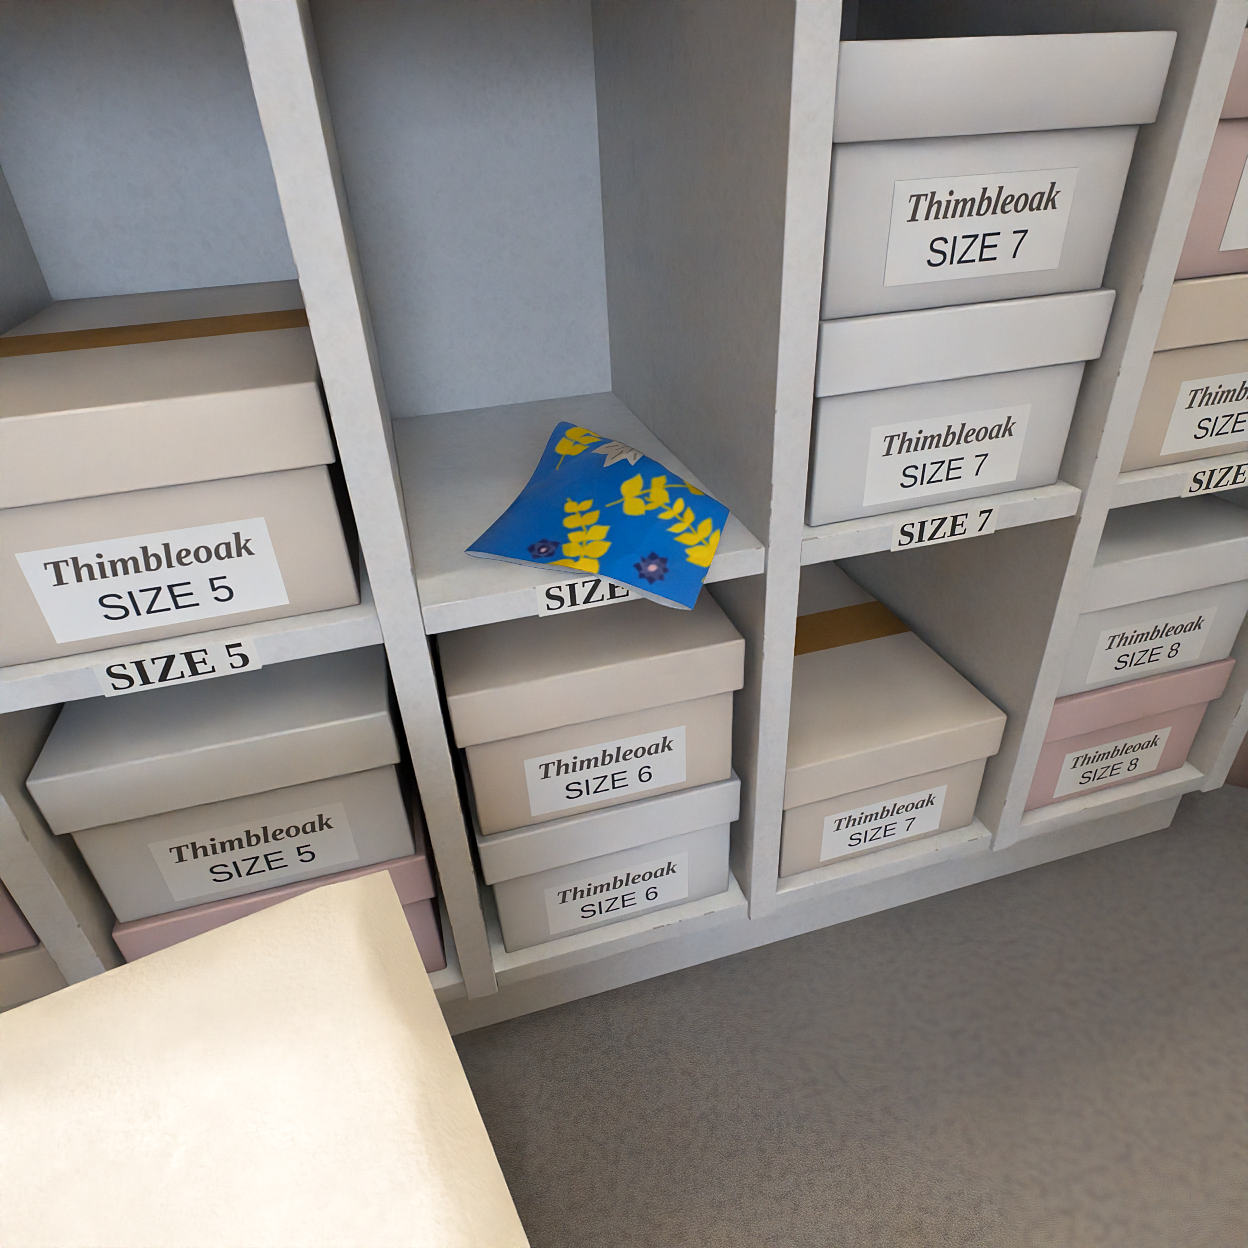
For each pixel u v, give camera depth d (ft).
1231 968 2.278
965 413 1.635
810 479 1.623
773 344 1.414
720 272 1.574
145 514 1.295
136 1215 0.690
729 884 2.194
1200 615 2.151
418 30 1.966
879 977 2.300
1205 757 2.453
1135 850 2.643
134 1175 0.717
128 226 1.994
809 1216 1.815
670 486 1.622
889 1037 2.153
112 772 1.481
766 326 1.427
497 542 1.617
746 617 1.778
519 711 1.669
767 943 2.403
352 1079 0.781
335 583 1.442
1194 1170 1.860
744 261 1.464
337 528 1.394
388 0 1.922
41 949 1.631
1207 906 2.452
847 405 1.551
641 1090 2.063
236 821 1.625
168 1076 0.791
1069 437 1.776
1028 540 1.954
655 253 1.912
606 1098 2.050
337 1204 0.691
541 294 2.339
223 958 0.901
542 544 1.593
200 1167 0.720
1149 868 2.580
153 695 1.655
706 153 1.536
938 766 2.132
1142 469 1.849
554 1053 2.154
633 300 2.145
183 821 1.592
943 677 2.263
